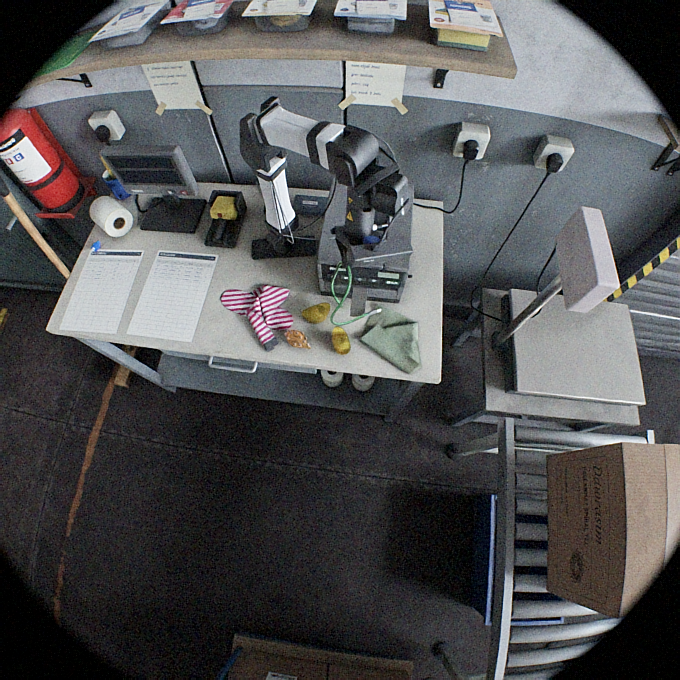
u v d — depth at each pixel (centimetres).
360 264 62.1
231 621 138.5
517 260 139.0
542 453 105.8
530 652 84.2
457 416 159.8
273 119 61.8
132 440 169.5
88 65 60.1
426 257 105.5
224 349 95.2
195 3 59.3
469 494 157.4
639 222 107.5
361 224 65.8
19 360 187.3
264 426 171.5
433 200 116.8
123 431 171.3
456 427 169.5
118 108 95.5
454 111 86.5
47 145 99.5
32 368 185.3
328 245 86.0
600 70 67.4
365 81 82.6
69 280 105.5
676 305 135.8
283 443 168.2
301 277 103.6
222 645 134.5
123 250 109.2
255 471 163.4
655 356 179.0
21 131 87.2
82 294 103.2
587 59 66.1
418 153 100.6
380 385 157.9
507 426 109.4
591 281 70.2
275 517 155.5
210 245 107.8
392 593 142.4
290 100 90.0
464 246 136.3
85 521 154.1
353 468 163.2
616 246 120.6
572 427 149.3
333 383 151.5
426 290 101.1
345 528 153.3
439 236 108.5
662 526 64.8
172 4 68.2
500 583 97.5
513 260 139.4
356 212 64.6
